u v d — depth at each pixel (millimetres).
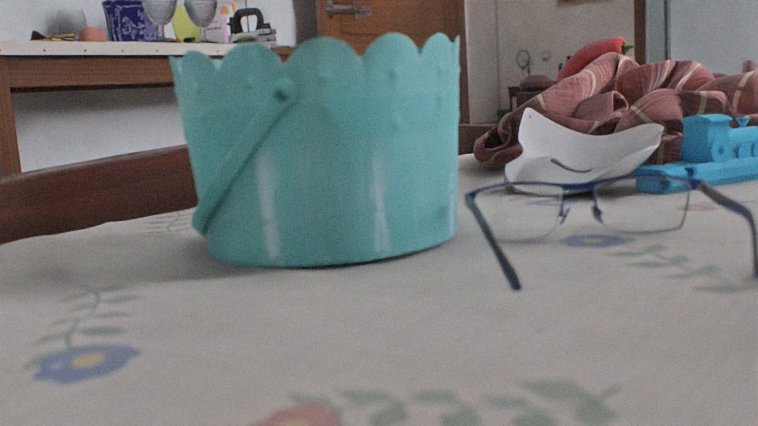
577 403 229
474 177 828
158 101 2740
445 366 261
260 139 412
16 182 665
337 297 369
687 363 255
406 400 235
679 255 408
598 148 734
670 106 750
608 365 258
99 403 254
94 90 2538
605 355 266
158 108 2741
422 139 437
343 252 426
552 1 10795
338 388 252
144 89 2691
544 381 244
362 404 236
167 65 2187
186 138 466
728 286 343
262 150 415
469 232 504
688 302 324
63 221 701
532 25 11042
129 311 367
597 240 460
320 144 410
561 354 269
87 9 2505
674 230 474
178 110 2811
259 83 405
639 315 310
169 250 506
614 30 10322
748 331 276
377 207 425
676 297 333
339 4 3204
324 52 397
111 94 2589
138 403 252
